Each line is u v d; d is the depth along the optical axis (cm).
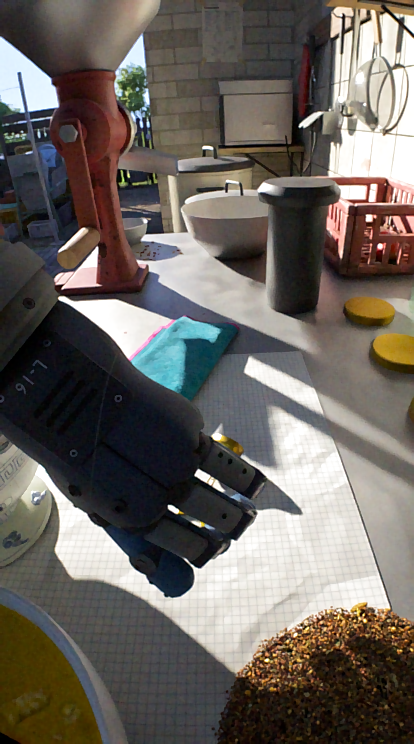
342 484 27.2
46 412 12.3
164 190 217.4
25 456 19.8
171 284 60.9
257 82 157.4
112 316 52.1
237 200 77.6
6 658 12.2
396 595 20.4
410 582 20.9
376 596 20.3
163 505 13.4
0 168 518.9
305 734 13.5
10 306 11.1
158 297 56.8
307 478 27.8
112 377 13.1
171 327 44.1
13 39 37.6
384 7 50.8
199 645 18.8
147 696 16.7
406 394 35.4
